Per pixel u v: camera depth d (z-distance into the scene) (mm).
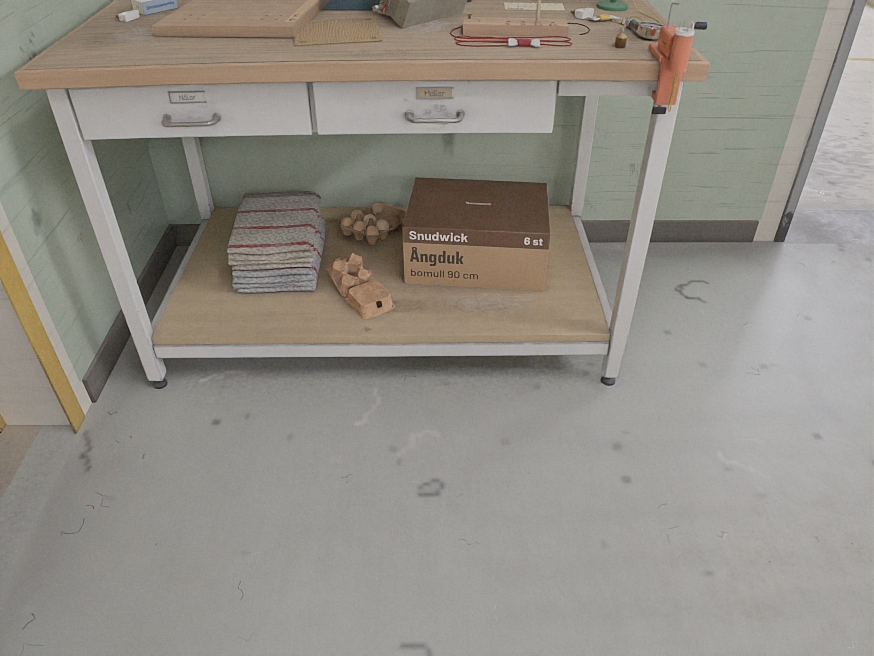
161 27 1367
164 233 2264
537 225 1770
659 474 1579
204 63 1246
